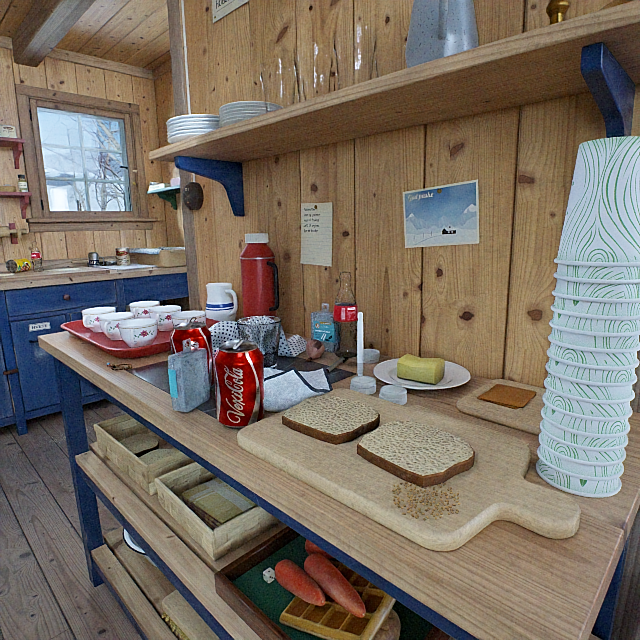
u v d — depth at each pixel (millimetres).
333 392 652
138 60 2892
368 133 820
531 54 447
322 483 427
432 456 438
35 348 2266
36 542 1463
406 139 789
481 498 388
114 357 924
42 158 2683
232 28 1081
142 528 885
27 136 2596
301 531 491
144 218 3112
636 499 408
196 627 936
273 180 1062
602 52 415
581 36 405
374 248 879
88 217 2922
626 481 436
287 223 1051
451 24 558
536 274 667
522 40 440
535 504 377
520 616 287
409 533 360
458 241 748
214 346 883
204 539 798
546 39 425
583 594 302
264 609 672
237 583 724
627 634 649
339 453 474
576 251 387
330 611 615
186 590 764
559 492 393
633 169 359
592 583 312
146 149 3139
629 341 383
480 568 330
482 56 471
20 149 2468
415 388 665
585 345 391
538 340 681
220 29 1115
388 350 896
